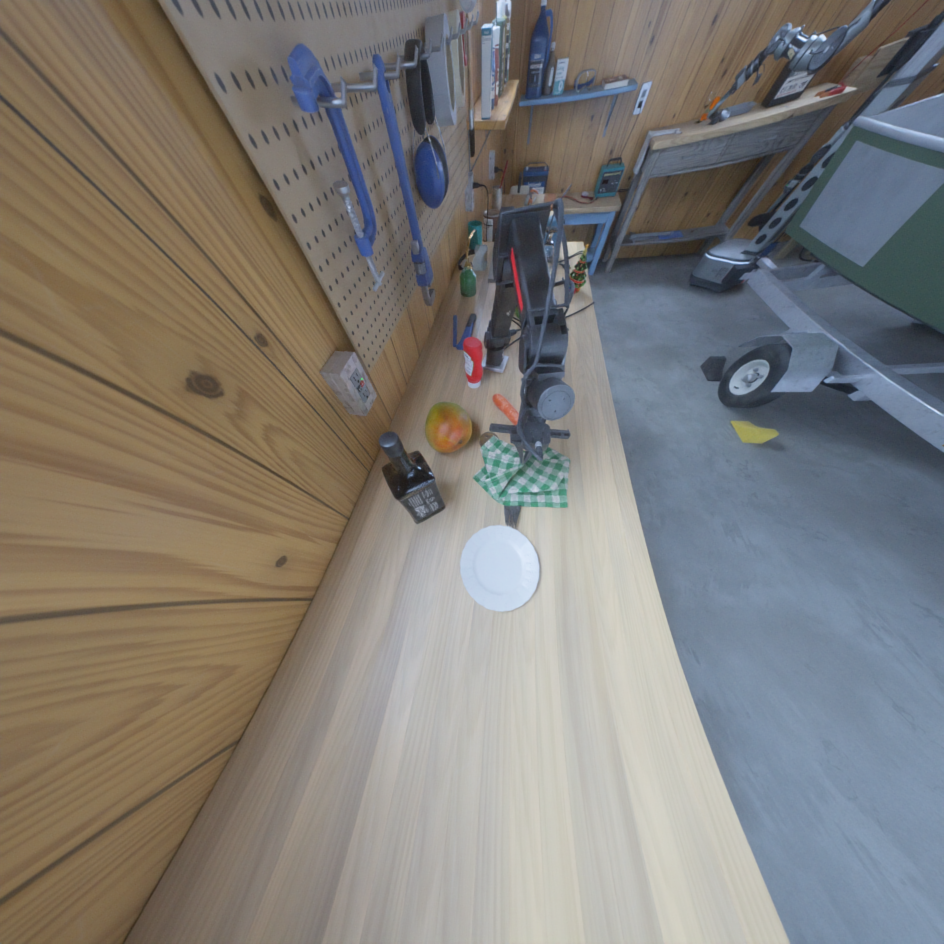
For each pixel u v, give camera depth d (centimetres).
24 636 23.0
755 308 260.5
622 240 296.5
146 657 28.8
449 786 37.2
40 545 22.5
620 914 33.8
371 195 52.5
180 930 35.0
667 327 253.0
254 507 35.7
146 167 26.3
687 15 237.9
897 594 130.4
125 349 24.5
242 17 32.3
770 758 102.6
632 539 54.2
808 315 178.3
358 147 48.7
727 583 129.9
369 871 35.0
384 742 39.3
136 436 25.3
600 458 65.7
